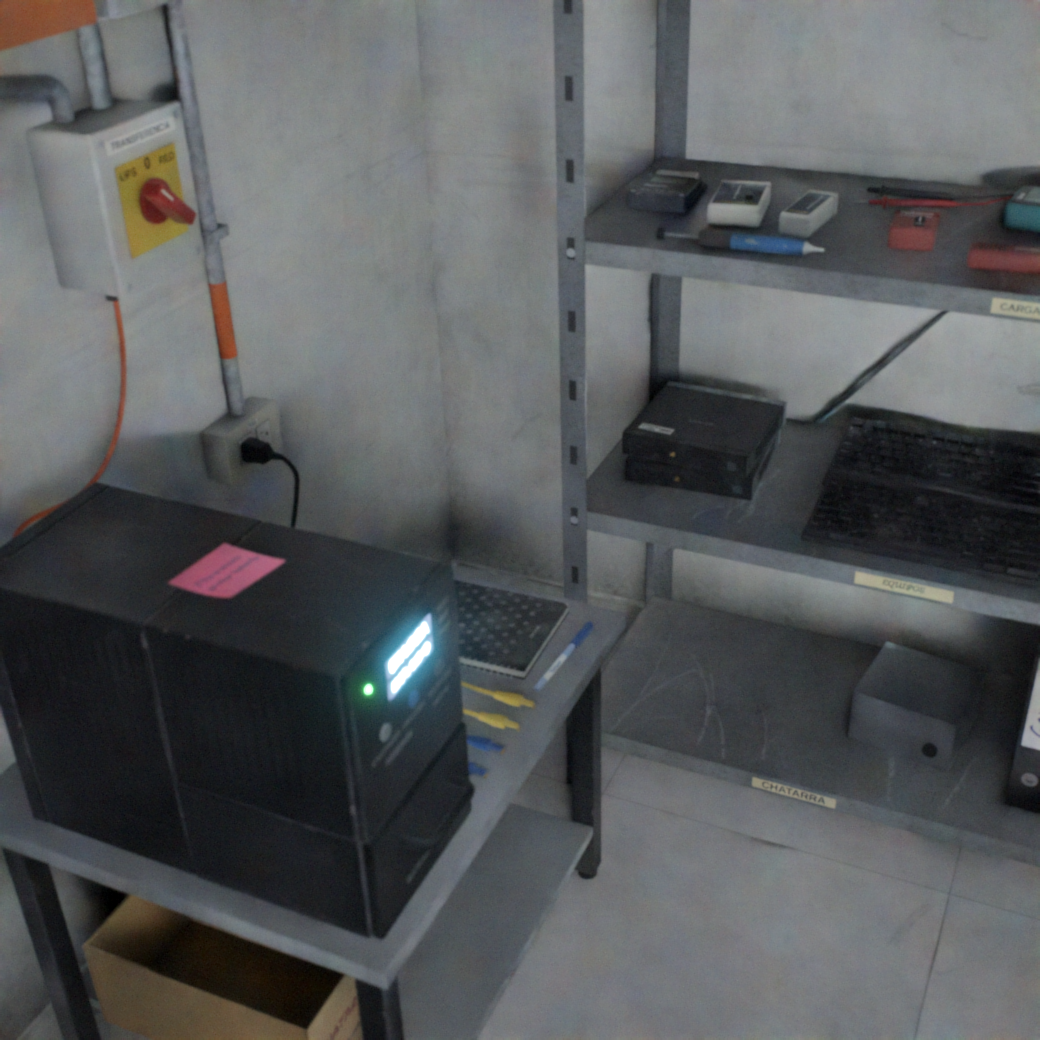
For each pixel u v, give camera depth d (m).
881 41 1.726
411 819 1.236
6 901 1.533
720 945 1.786
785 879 1.883
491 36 1.949
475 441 2.327
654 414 1.876
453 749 1.296
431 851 1.295
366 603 1.167
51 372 1.435
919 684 1.923
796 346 1.984
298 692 1.106
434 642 1.209
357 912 1.223
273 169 1.732
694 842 1.951
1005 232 1.580
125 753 1.257
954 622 2.099
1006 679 2.063
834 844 1.938
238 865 1.268
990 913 1.819
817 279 1.501
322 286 1.893
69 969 1.558
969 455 1.809
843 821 1.978
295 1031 1.416
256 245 1.730
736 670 2.103
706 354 2.054
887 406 1.969
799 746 1.944
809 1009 1.694
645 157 1.940
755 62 1.807
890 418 1.976
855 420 1.896
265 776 1.182
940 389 1.922
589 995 1.723
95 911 1.691
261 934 1.273
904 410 1.961
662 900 1.857
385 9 1.904
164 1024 1.525
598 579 2.361
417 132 2.055
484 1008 1.579
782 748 1.942
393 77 1.959
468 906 1.715
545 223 2.061
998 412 1.902
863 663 2.108
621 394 2.154
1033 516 1.731
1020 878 1.871
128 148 1.348
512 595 1.714
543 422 2.246
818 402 2.013
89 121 1.349
